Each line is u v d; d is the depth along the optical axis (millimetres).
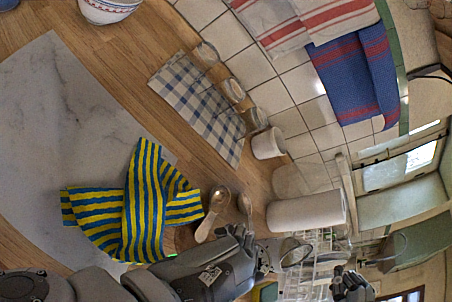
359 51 309
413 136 709
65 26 186
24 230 100
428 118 350
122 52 285
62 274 119
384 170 962
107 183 216
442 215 627
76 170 184
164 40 387
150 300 56
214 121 439
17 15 90
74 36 203
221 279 86
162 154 305
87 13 188
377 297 1087
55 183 156
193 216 298
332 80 389
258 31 360
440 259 669
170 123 340
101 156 219
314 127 552
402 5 185
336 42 317
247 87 519
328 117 508
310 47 348
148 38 347
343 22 242
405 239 766
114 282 56
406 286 876
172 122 345
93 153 210
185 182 326
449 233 473
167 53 384
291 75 453
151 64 338
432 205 662
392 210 948
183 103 375
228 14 372
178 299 68
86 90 217
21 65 122
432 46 199
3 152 98
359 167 991
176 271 80
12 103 114
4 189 91
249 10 329
